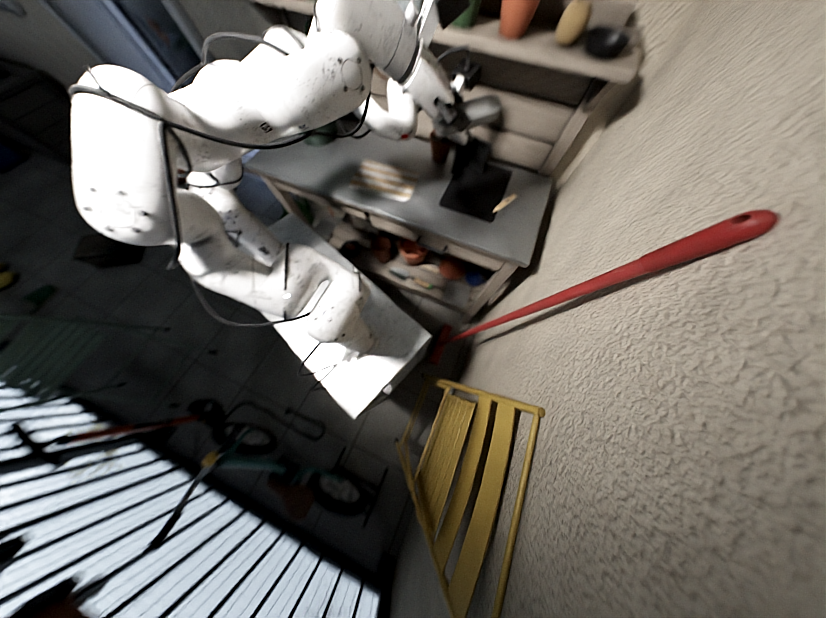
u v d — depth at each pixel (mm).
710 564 156
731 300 205
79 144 224
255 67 270
